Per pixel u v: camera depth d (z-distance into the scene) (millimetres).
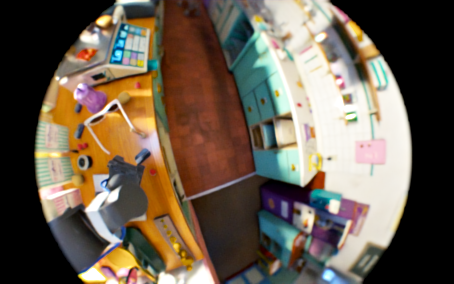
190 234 397
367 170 518
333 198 656
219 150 1439
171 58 1081
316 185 1119
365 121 474
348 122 586
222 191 1467
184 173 1242
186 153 1250
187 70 1200
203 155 1344
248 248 1752
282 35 801
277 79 829
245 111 1459
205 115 1343
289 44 827
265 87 999
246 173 1643
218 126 1426
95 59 129
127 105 286
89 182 220
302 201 1013
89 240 50
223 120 1457
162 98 722
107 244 72
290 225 1228
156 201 343
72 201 149
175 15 958
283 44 837
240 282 1381
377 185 416
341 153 775
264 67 903
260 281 1300
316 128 992
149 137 333
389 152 303
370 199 473
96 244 56
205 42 1279
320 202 772
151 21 253
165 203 358
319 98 846
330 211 666
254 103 1242
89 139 221
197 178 1313
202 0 1118
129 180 172
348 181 724
